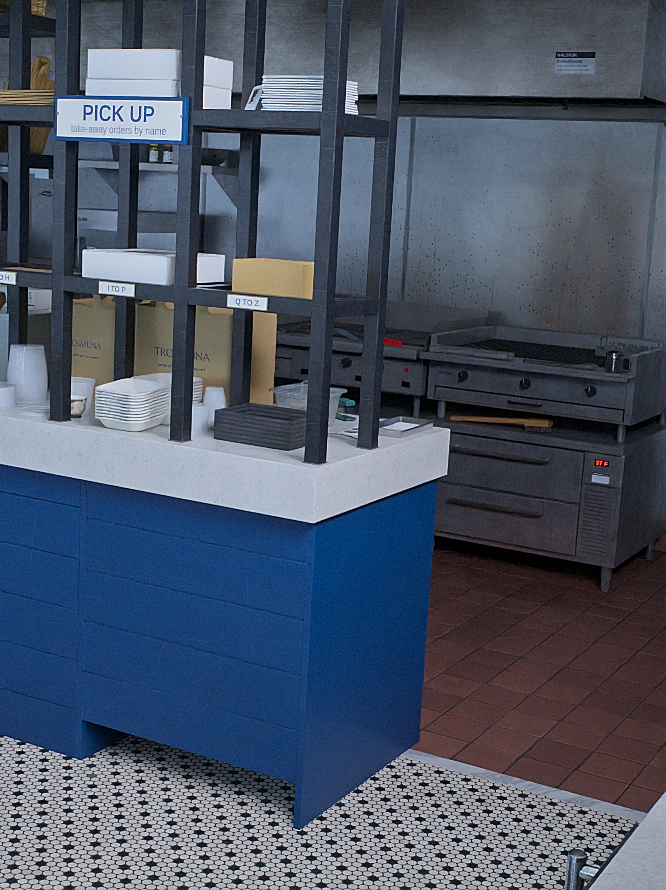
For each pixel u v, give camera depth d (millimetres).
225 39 5498
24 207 3798
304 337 5947
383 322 3295
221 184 6864
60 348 3439
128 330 3665
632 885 1291
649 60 4739
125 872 3043
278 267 3180
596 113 5883
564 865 3187
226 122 3104
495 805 3485
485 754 3804
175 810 3358
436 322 6415
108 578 3482
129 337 3673
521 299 6354
